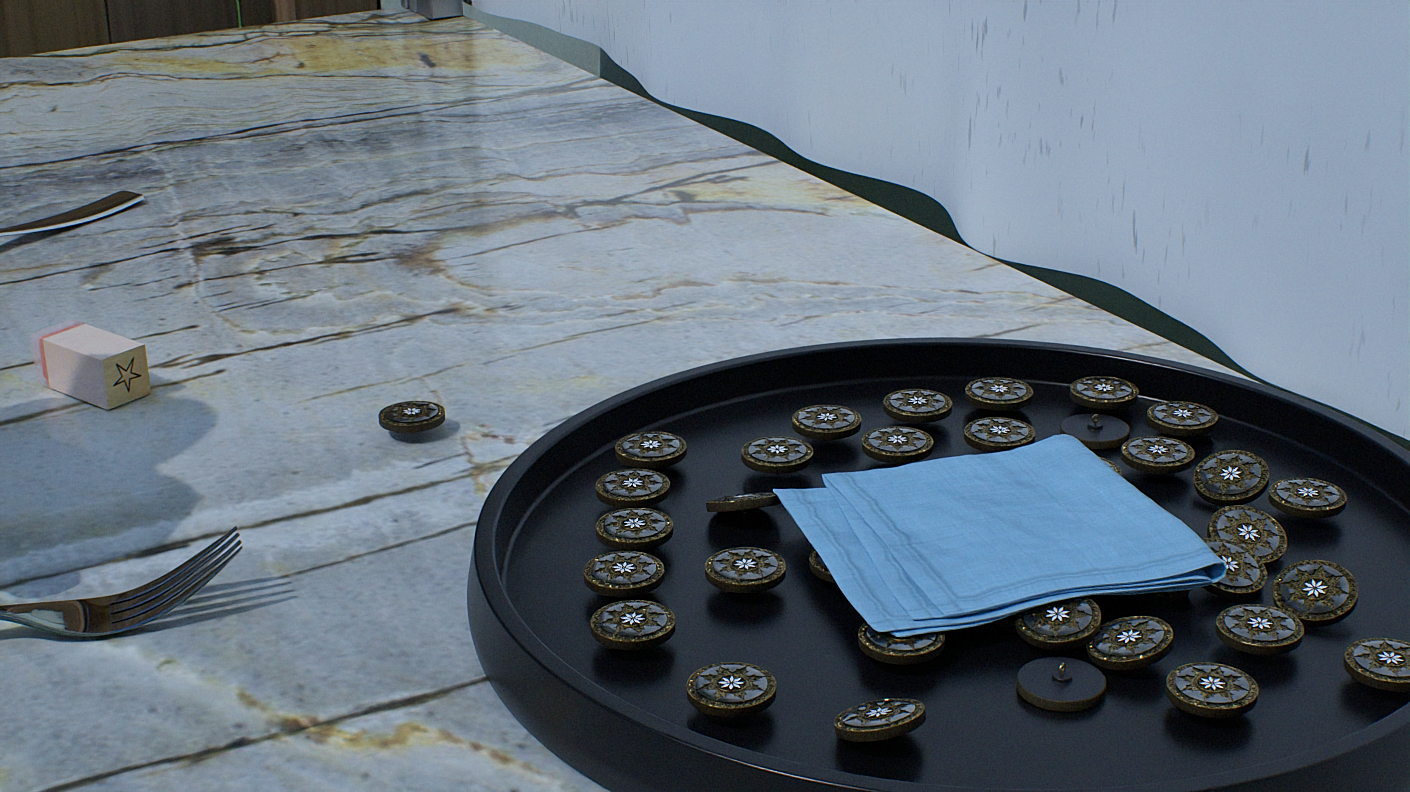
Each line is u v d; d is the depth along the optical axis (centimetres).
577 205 112.5
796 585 69.4
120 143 125.6
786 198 113.1
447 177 117.8
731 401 83.9
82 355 86.7
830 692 63.0
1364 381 83.7
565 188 115.4
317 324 96.1
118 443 83.8
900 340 85.8
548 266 103.2
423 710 64.4
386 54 146.0
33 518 77.4
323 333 95.0
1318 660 64.3
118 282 102.0
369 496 78.8
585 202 113.0
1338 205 82.9
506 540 72.2
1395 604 67.5
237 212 112.3
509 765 61.5
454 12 156.6
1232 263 89.6
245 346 93.6
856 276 101.2
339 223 110.2
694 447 79.9
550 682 61.3
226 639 68.7
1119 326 94.4
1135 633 64.1
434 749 62.3
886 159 115.4
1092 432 79.7
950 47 106.8
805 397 84.4
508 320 96.2
